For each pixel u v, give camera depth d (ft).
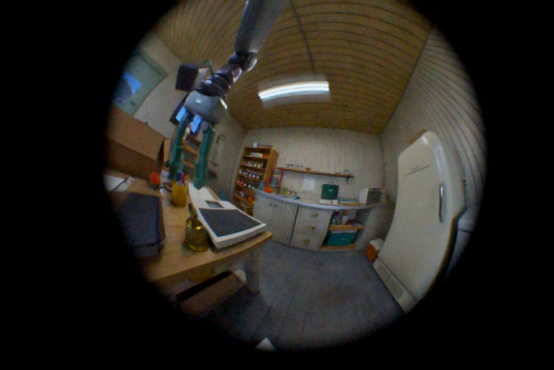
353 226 3.173
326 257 2.218
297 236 3.556
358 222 3.623
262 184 5.233
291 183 6.692
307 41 1.408
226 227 0.553
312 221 3.728
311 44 1.548
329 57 2.056
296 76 3.659
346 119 5.901
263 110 6.817
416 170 0.655
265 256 2.027
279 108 6.440
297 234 3.606
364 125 5.647
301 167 6.909
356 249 2.136
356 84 2.949
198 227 0.210
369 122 5.103
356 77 2.533
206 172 0.300
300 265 1.728
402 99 1.435
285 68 3.186
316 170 6.145
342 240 3.074
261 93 4.414
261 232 0.989
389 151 4.153
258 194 4.964
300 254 2.641
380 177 4.765
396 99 1.885
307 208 4.040
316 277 0.893
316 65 2.744
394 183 3.054
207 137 0.265
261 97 4.632
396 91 1.464
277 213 4.295
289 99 5.466
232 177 8.492
